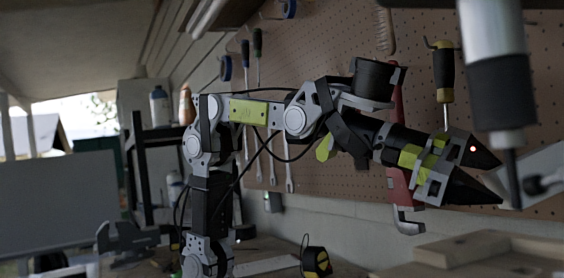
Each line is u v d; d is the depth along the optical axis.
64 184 3.619
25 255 3.486
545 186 0.261
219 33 2.266
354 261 1.260
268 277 1.200
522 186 0.270
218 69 2.361
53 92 6.467
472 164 0.601
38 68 4.983
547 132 0.614
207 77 2.607
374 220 1.137
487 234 0.381
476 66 0.307
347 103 0.592
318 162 1.272
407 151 0.522
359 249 1.233
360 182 1.076
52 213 3.569
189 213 2.125
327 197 1.247
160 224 1.969
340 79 0.651
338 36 1.094
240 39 1.792
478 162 0.597
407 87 0.876
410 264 0.364
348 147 0.593
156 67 4.573
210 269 0.798
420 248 0.364
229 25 1.884
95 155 3.729
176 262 1.528
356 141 0.587
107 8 3.682
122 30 4.369
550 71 0.600
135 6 3.798
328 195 1.238
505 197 0.525
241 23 1.878
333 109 0.593
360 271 1.145
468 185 0.490
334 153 0.648
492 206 0.716
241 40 1.627
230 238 0.839
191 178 0.801
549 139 0.613
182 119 2.205
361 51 1.009
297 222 1.622
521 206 0.311
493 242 0.357
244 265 1.340
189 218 2.030
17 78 5.186
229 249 0.842
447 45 0.711
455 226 0.875
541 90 0.615
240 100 0.711
